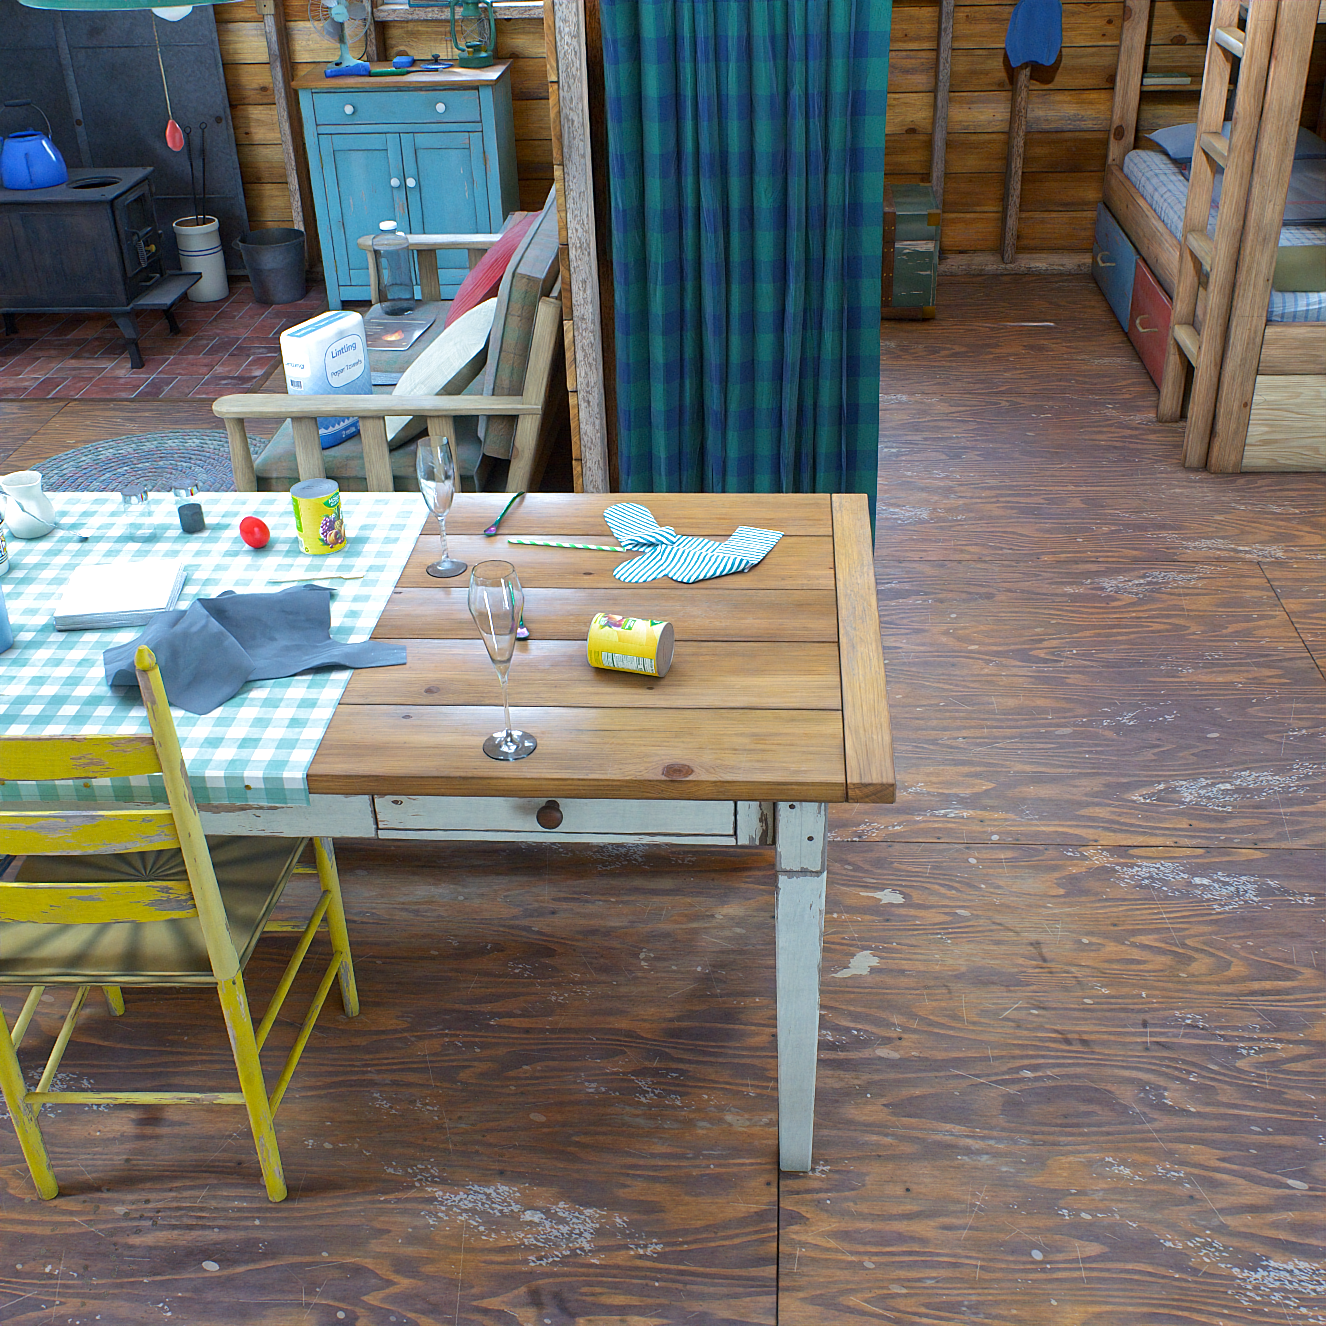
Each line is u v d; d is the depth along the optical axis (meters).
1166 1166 2.308
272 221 6.466
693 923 2.821
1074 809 3.087
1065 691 3.472
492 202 5.806
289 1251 2.224
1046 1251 2.185
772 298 3.263
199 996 2.693
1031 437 4.749
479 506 2.631
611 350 3.861
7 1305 2.160
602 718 2.038
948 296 5.991
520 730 2.019
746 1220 2.247
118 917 2.014
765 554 2.432
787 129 3.120
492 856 3.012
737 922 2.820
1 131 6.176
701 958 2.739
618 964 2.732
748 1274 2.167
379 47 5.990
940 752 3.277
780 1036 2.176
